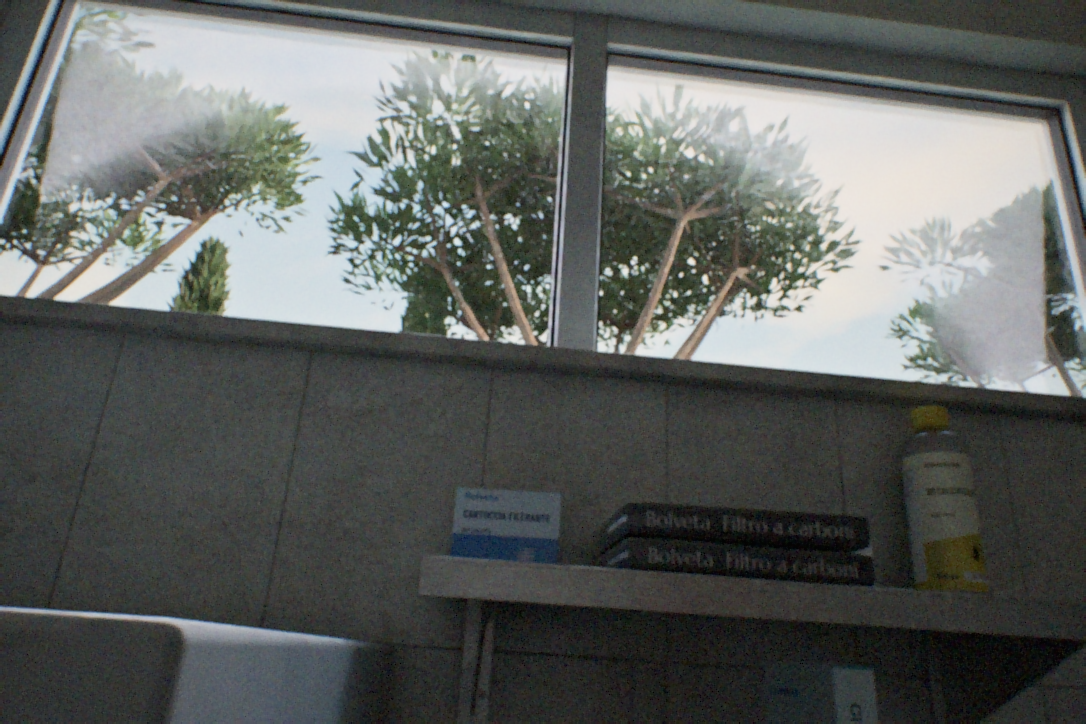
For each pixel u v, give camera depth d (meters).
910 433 0.870
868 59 1.150
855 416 0.871
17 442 0.763
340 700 0.432
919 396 0.861
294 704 0.311
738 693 0.750
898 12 1.111
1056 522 0.850
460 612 0.750
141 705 0.175
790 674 0.609
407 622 0.741
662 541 0.577
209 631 0.203
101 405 0.785
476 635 0.741
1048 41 1.123
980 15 1.127
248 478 0.774
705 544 0.580
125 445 0.773
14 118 0.980
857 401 0.878
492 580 0.532
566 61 1.119
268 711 0.269
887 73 1.144
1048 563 0.832
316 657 0.349
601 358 0.836
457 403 0.826
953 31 1.115
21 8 1.022
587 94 1.070
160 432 0.782
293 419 0.801
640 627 0.763
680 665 0.754
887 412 0.877
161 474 0.767
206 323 0.802
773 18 1.112
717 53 1.123
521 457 0.812
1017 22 1.130
